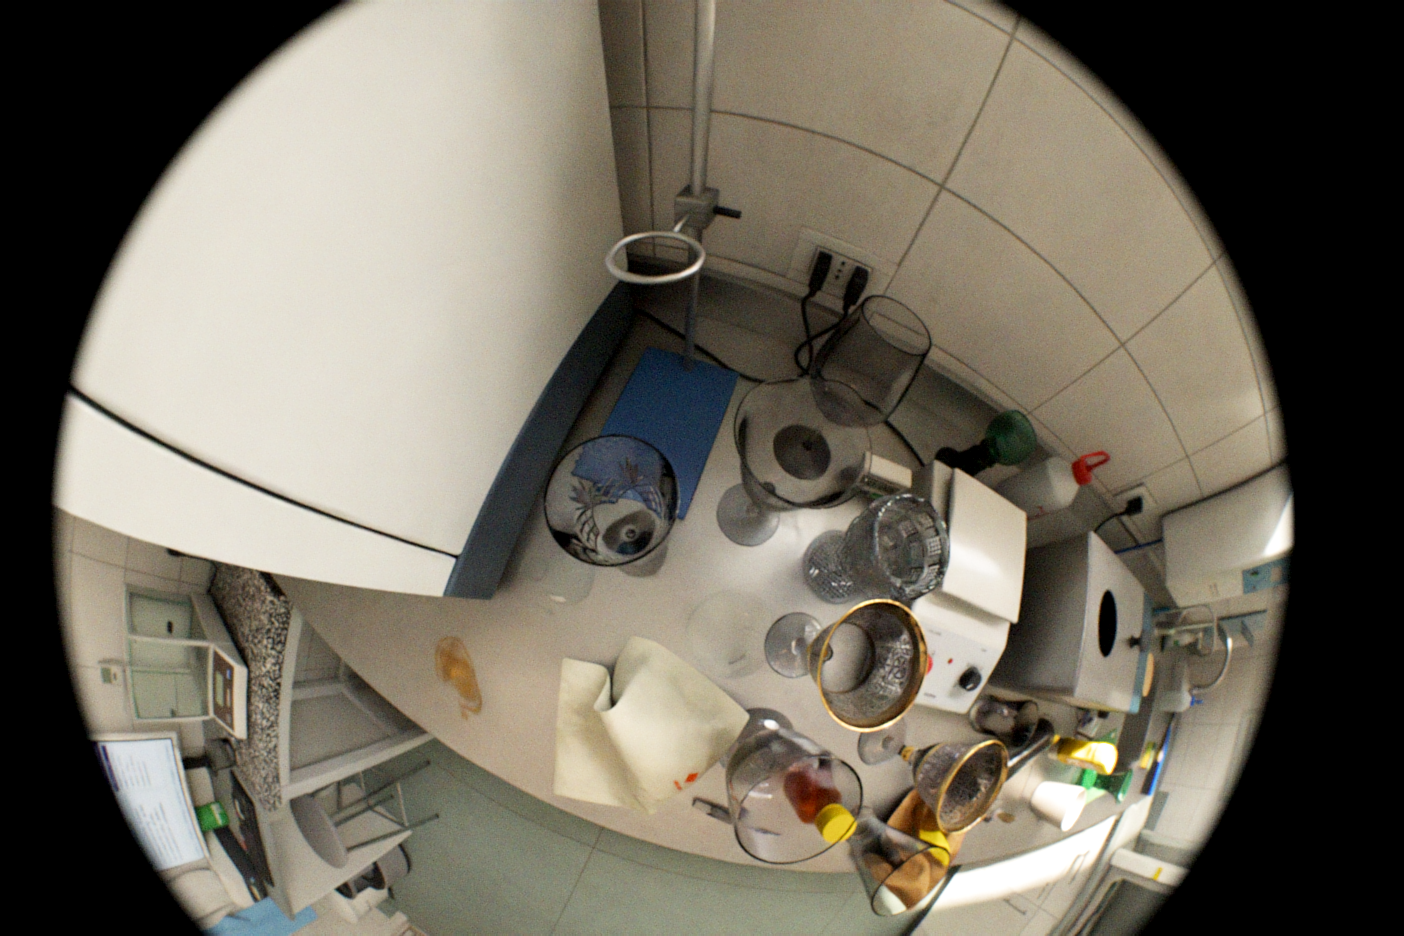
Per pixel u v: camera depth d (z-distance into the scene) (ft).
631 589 1.233
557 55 0.242
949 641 0.945
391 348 0.444
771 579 1.239
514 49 0.170
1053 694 0.691
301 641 2.502
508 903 2.965
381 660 1.151
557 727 1.111
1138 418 0.553
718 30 0.263
